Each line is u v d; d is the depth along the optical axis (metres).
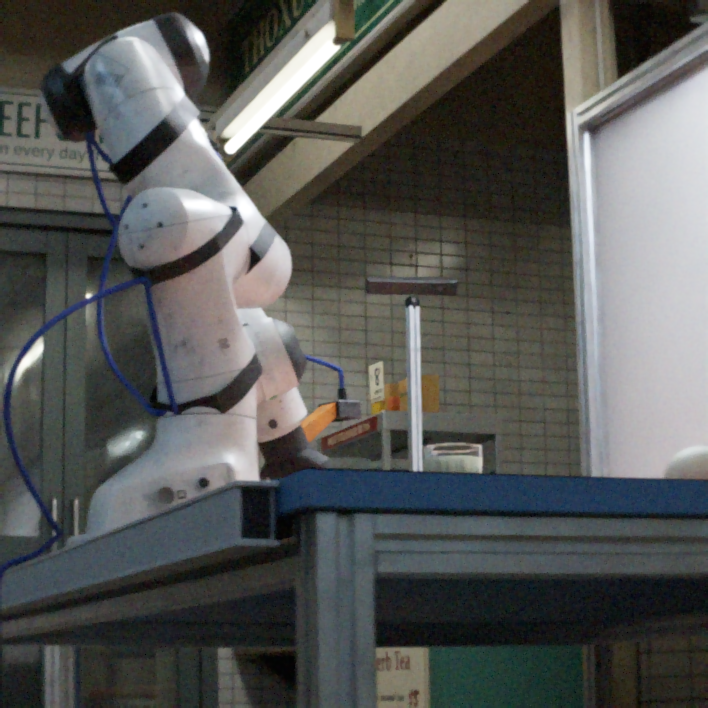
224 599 1.432
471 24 4.240
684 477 1.383
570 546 1.210
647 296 3.234
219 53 6.217
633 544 1.229
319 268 6.203
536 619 3.036
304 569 1.155
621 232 3.340
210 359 1.883
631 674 3.459
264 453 2.241
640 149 3.284
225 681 5.808
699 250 3.067
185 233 1.846
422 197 6.400
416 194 6.394
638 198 3.283
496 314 6.421
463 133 6.511
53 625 1.990
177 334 1.888
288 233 6.185
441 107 6.498
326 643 1.124
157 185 1.981
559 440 6.420
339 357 6.169
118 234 1.888
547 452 6.394
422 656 4.371
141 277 1.850
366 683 1.128
